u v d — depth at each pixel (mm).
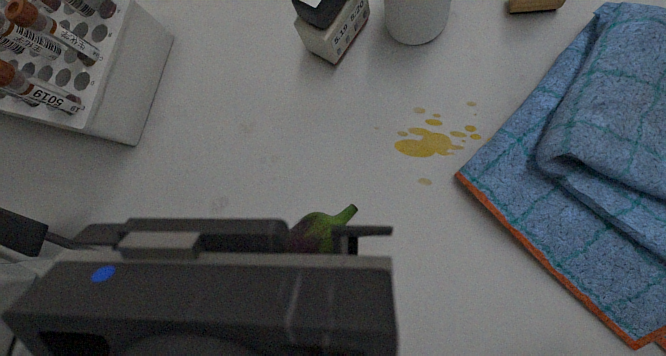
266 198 269
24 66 287
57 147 335
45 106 271
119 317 79
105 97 269
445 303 224
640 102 182
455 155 239
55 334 92
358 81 268
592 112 181
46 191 329
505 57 243
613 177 182
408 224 239
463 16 256
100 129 271
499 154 215
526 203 207
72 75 270
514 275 217
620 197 187
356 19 256
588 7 235
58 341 93
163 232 99
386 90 260
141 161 307
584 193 189
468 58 249
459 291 223
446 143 241
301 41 287
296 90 280
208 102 300
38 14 222
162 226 101
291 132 274
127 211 301
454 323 220
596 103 182
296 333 75
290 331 75
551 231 202
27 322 84
